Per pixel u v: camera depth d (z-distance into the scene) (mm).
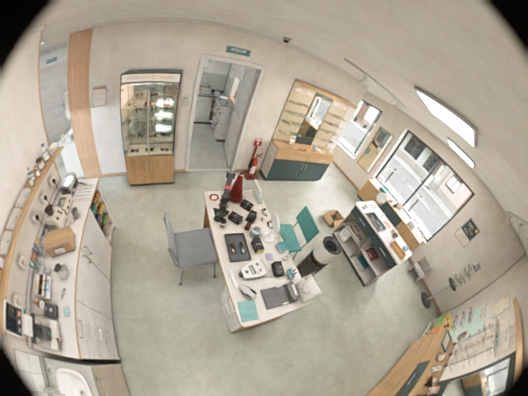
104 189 2309
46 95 1436
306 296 1452
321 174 4300
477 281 1968
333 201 4175
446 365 957
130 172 2343
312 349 1807
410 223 3457
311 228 2155
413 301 2766
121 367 958
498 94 185
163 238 2228
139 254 1938
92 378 435
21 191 485
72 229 976
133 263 1827
